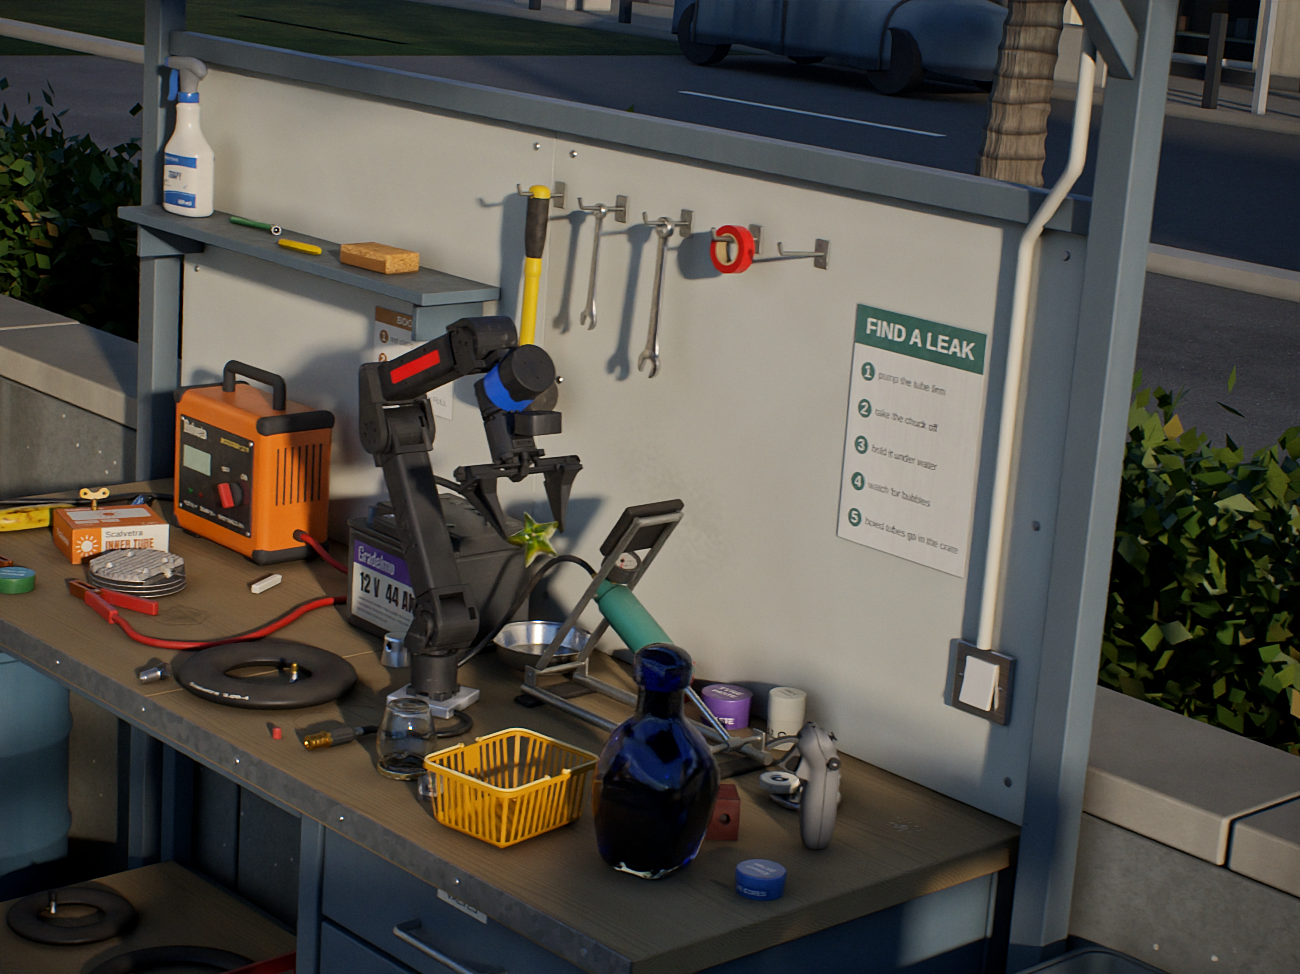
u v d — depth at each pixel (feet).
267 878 14.235
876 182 9.955
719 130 10.676
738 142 10.503
